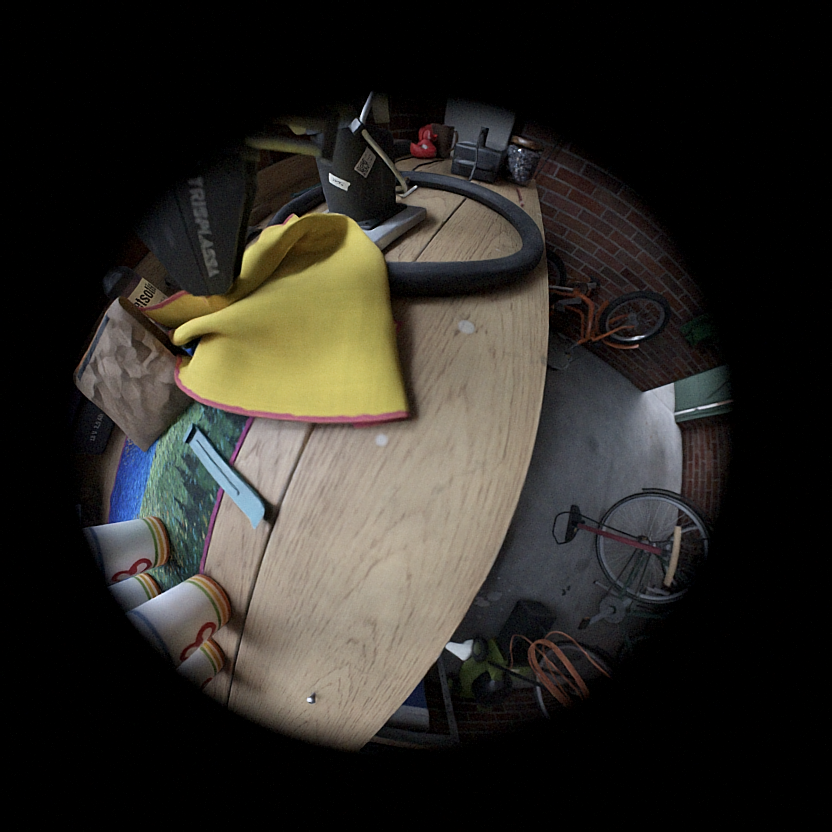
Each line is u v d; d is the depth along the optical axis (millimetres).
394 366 107
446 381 120
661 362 755
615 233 413
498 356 125
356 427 110
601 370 1110
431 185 197
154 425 99
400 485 106
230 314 77
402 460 109
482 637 696
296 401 104
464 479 107
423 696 418
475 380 120
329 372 106
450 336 128
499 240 163
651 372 878
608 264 560
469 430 113
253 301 81
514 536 874
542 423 1012
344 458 109
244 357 99
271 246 84
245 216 55
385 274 102
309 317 93
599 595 734
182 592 62
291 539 98
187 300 72
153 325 76
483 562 95
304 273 104
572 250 623
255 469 107
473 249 155
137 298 85
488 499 104
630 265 482
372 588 92
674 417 1025
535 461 963
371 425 110
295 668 73
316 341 101
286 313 88
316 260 111
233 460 107
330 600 90
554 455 969
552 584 790
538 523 885
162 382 87
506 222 179
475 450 110
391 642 83
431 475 107
